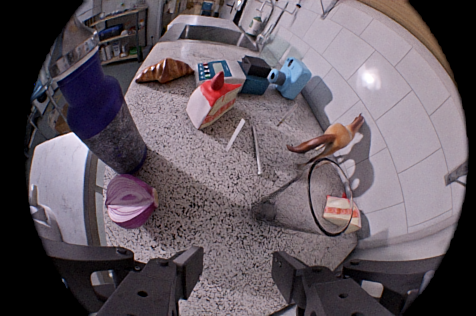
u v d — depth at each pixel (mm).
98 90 58
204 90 211
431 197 80
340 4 182
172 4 2085
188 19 640
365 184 275
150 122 214
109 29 606
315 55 373
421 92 92
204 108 217
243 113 305
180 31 442
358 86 263
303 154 318
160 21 1145
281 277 54
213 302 121
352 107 297
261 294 148
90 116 57
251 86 318
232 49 466
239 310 123
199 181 206
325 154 234
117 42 923
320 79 383
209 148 237
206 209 191
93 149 79
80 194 97
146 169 180
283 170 274
